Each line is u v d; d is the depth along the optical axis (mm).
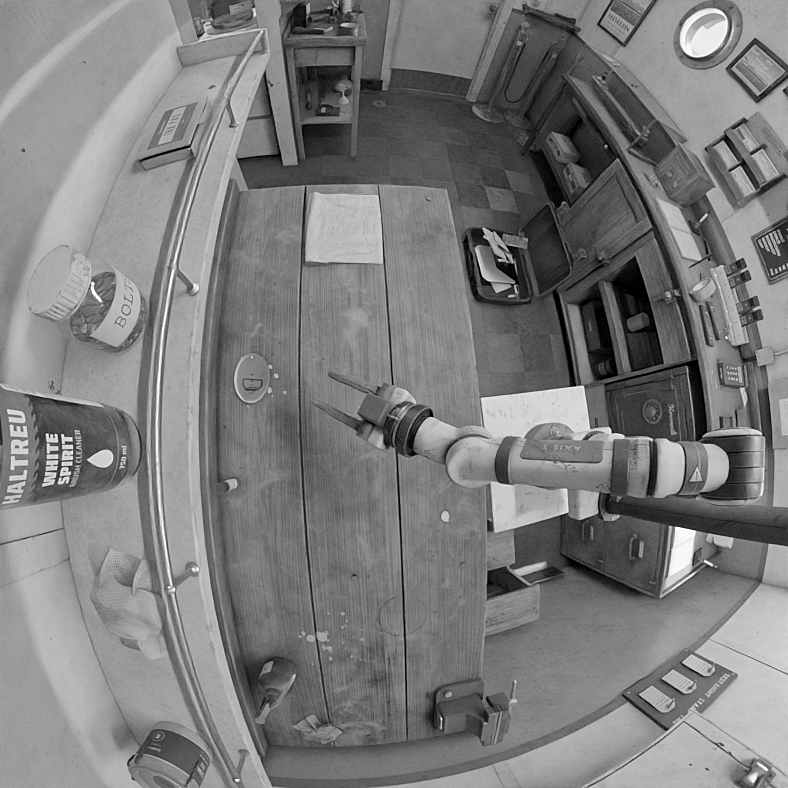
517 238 1649
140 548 204
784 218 431
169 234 256
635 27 649
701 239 880
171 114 260
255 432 606
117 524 205
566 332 1679
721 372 728
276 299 658
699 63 462
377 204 720
